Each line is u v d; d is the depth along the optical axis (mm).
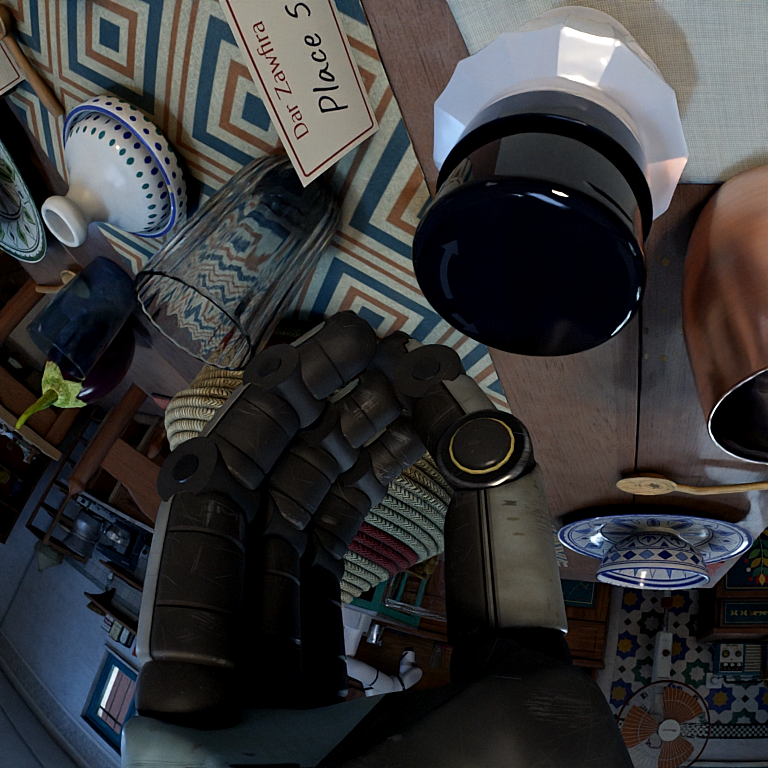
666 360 282
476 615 96
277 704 89
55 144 240
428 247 78
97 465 572
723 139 170
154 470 674
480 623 94
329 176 228
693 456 367
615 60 90
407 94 188
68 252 347
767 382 187
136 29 172
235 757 55
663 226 211
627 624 2073
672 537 465
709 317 144
